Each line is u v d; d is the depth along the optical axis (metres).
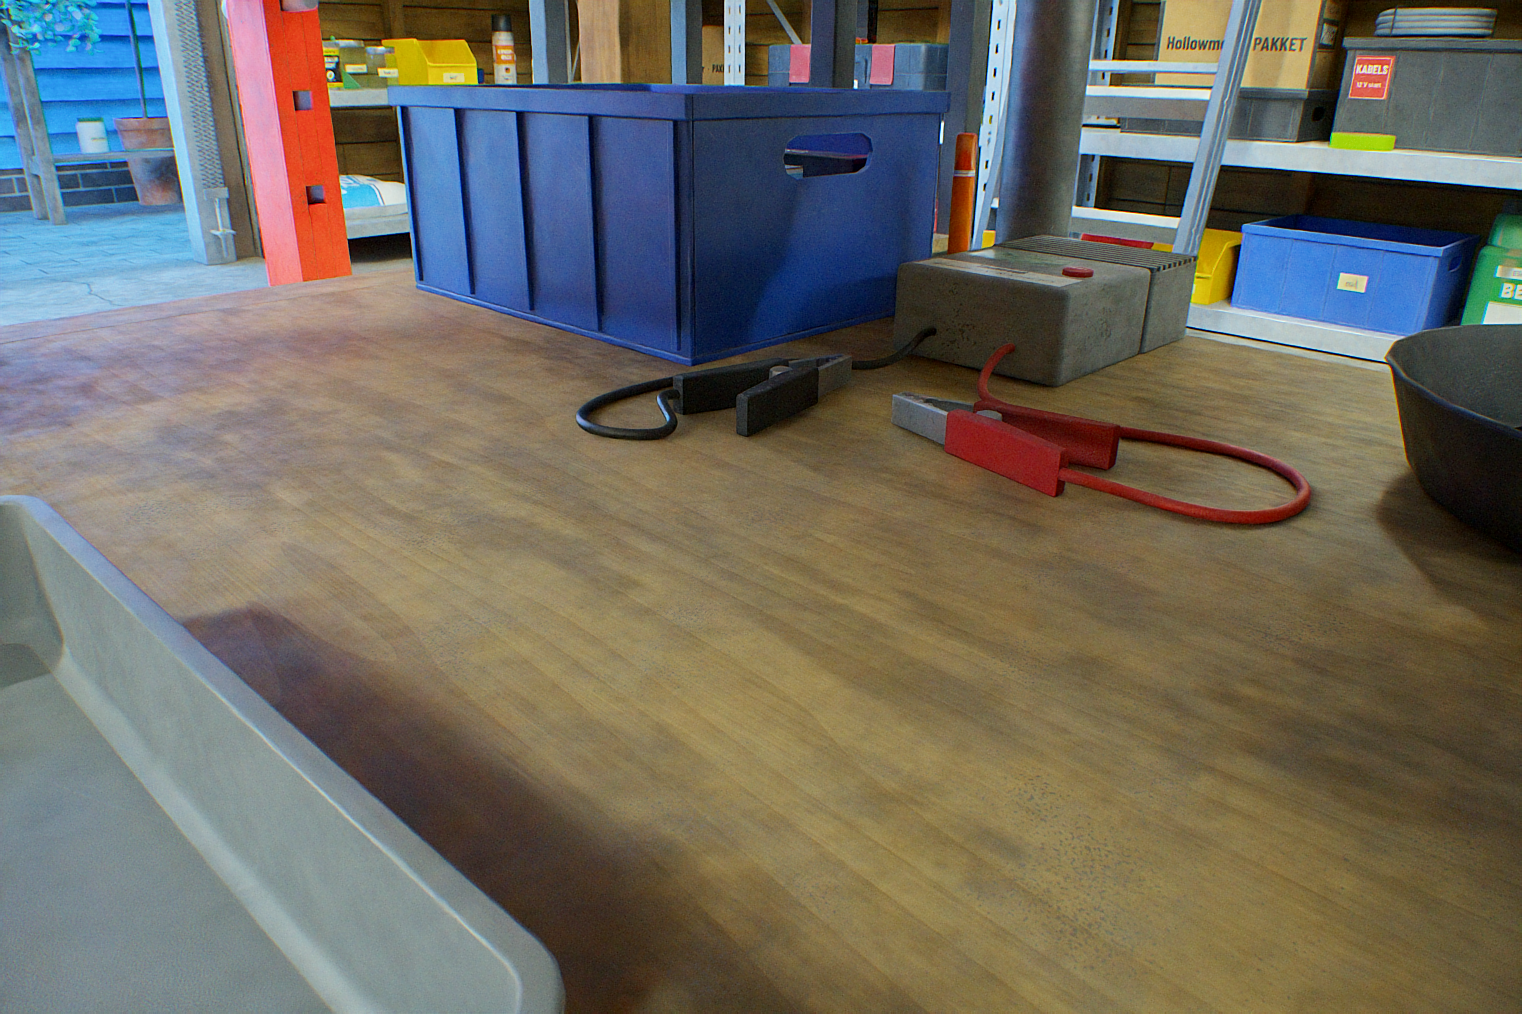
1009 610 0.377
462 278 0.846
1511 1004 0.215
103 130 3.524
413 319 0.798
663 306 0.679
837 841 0.263
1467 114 1.805
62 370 0.660
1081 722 0.312
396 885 0.188
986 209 2.136
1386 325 1.922
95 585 0.287
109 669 0.296
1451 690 0.329
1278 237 2.022
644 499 0.470
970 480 0.496
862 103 0.720
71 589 0.308
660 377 0.655
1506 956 0.228
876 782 0.285
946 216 1.303
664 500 0.469
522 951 0.166
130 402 0.597
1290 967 0.226
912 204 0.801
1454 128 1.824
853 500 0.472
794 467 0.510
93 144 3.508
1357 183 2.294
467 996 0.177
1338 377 0.676
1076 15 0.879
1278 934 0.235
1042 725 0.311
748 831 0.266
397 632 0.358
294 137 1.106
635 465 0.510
